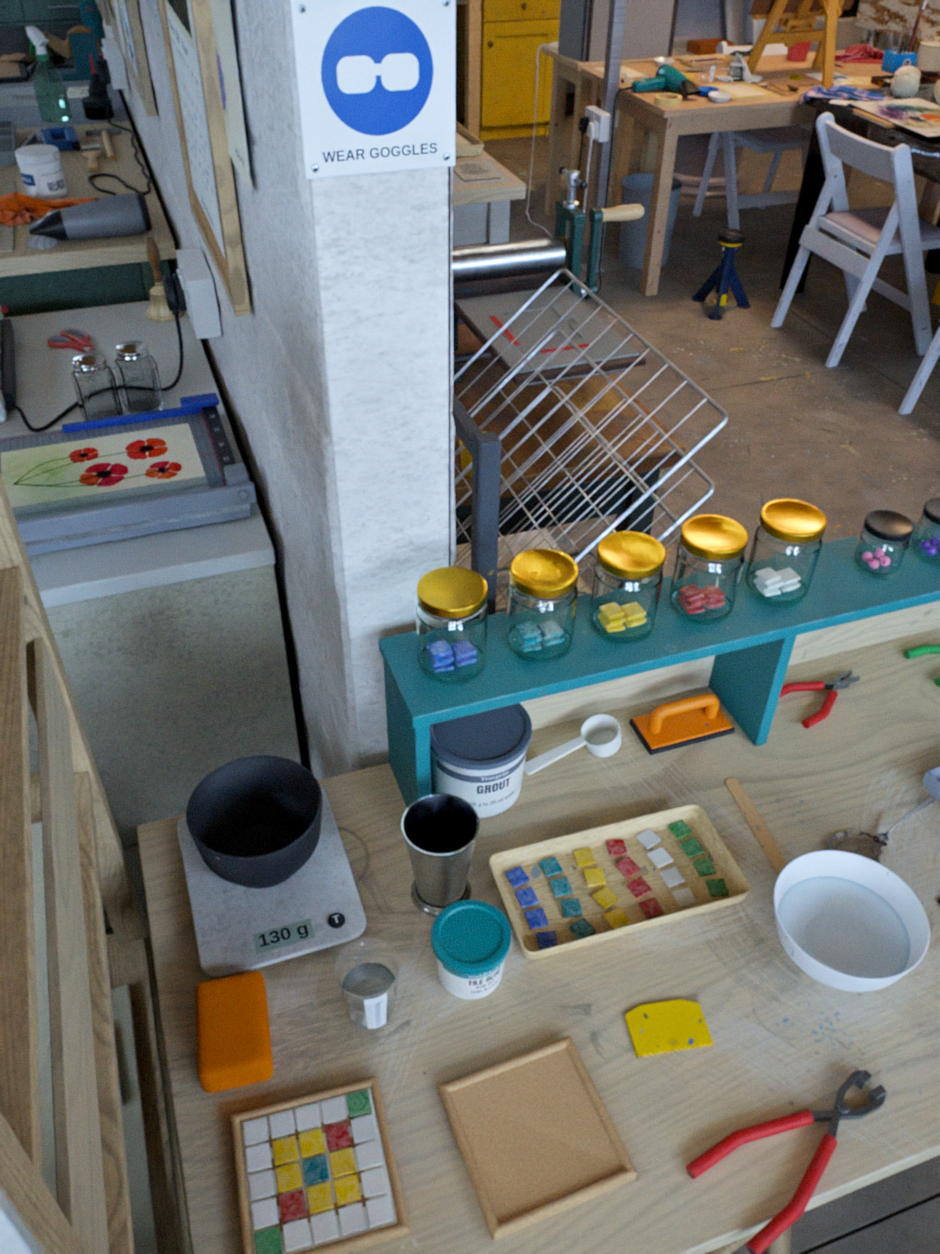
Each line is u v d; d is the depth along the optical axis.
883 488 3.170
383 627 1.152
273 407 1.316
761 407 3.567
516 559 1.059
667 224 4.439
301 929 1.043
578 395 2.076
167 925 1.065
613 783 1.224
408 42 0.788
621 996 1.011
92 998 0.850
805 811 1.195
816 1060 0.963
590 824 1.176
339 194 0.844
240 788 1.124
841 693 1.351
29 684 0.957
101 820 1.095
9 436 1.758
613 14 3.901
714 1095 0.936
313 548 1.225
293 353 1.059
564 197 5.314
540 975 1.027
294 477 1.292
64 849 0.793
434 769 1.166
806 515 1.131
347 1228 0.836
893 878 1.050
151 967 1.278
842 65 4.452
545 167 5.716
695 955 1.047
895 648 1.423
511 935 0.988
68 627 1.494
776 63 4.465
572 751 1.264
